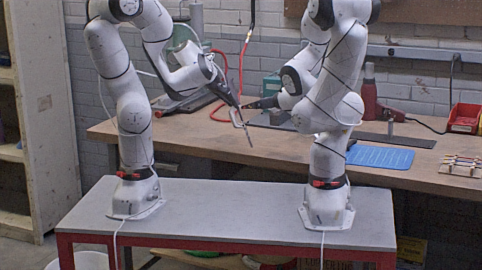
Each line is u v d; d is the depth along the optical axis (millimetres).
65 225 2175
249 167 3560
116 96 2222
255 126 2918
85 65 3870
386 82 3087
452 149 2592
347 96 2109
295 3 3145
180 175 2821
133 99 2133
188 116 3096
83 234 2157
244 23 3329
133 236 2129
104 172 4042
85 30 2109
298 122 2043
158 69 2335
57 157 3926
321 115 2029
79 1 3756
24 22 3566
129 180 2233
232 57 3416
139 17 2197
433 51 2919
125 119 2112
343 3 1935
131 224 2170
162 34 2244
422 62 2985
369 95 2927
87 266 3038
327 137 2143
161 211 2257
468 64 2898
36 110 3725
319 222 2095
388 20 2970
